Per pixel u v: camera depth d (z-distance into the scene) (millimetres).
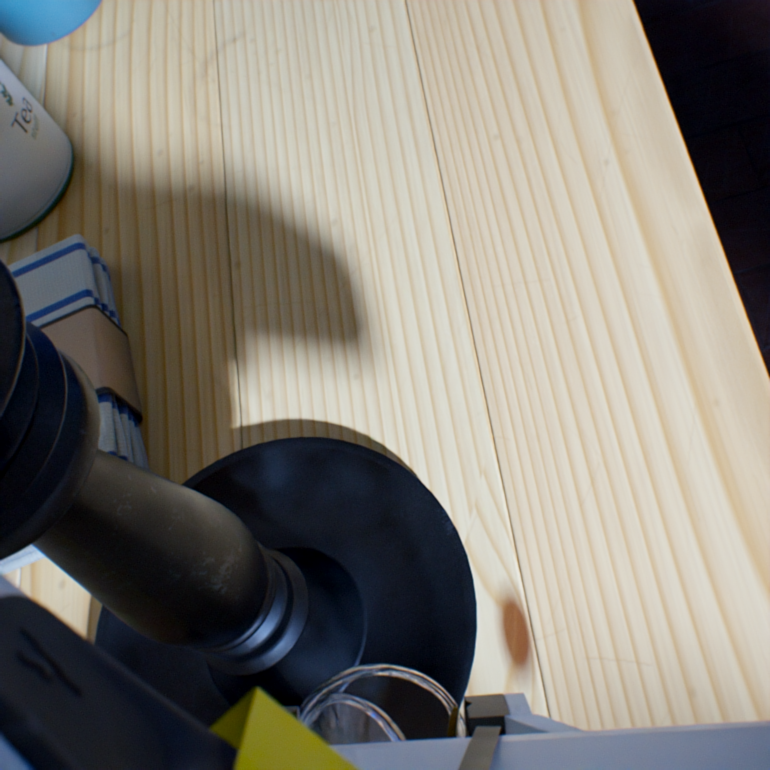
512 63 513
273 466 440
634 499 395
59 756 74
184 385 483
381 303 471
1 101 513
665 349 420
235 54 576
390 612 402
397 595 404
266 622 360
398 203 494
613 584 383
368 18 558
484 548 404
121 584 288
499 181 483
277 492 438
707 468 392
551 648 379
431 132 510
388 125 519
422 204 490
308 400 459
